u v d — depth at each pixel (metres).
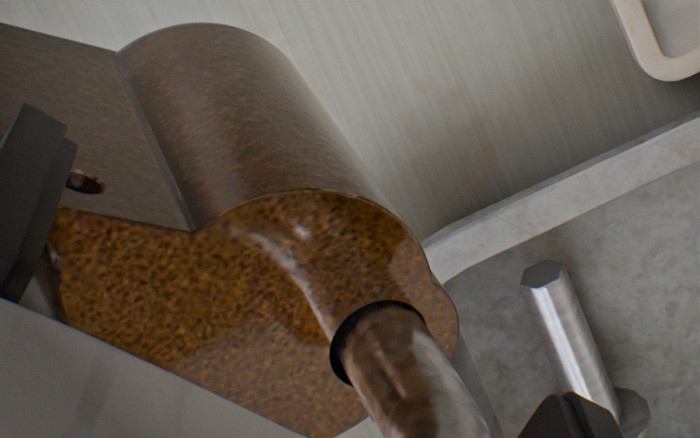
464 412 0.174
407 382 0.180
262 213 0.182
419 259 0.194
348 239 0.188
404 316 0.192
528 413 0.374
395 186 0.345
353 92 0.334
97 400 0.084
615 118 0.355
